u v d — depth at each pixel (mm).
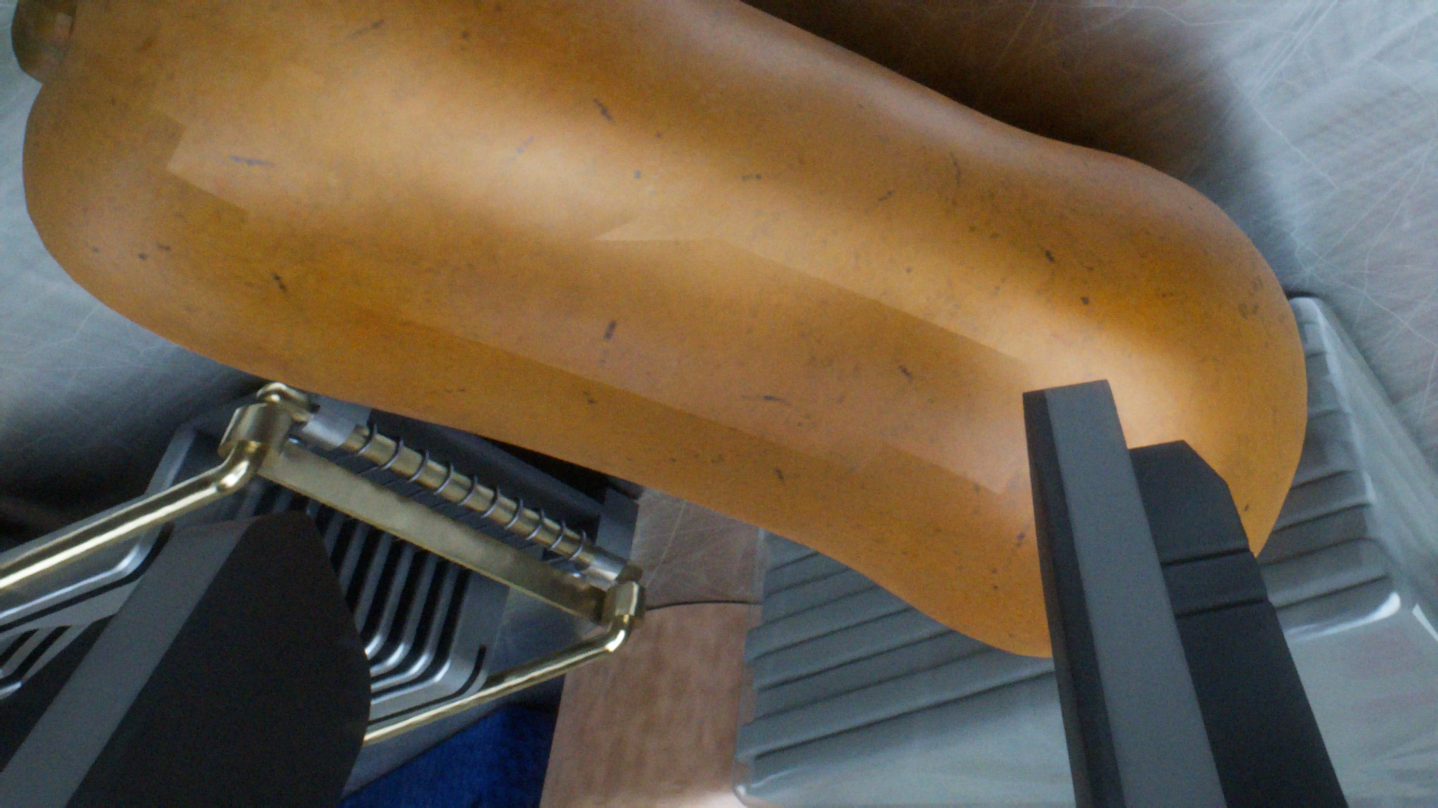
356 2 93
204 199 89
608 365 103
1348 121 163
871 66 126
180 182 89
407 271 95
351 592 190
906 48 146
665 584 238
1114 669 67
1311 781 64
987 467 116
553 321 100
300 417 164
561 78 100
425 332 97
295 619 83
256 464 156
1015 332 117
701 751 225
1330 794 64
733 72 110
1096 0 144
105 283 93
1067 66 151
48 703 74
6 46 132
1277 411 130
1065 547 75
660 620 242
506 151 97
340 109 91
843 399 110
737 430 108
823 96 115
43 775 65
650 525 221
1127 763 62
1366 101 161
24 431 181
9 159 144
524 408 104
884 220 112
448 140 95
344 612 90
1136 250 127
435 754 279
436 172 94
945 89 151
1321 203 175
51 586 165
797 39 121
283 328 95
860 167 113
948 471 115
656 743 225
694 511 219
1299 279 188
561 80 100
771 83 112
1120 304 123
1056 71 151
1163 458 88
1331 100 160
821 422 110
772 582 201
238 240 91
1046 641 127
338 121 91
